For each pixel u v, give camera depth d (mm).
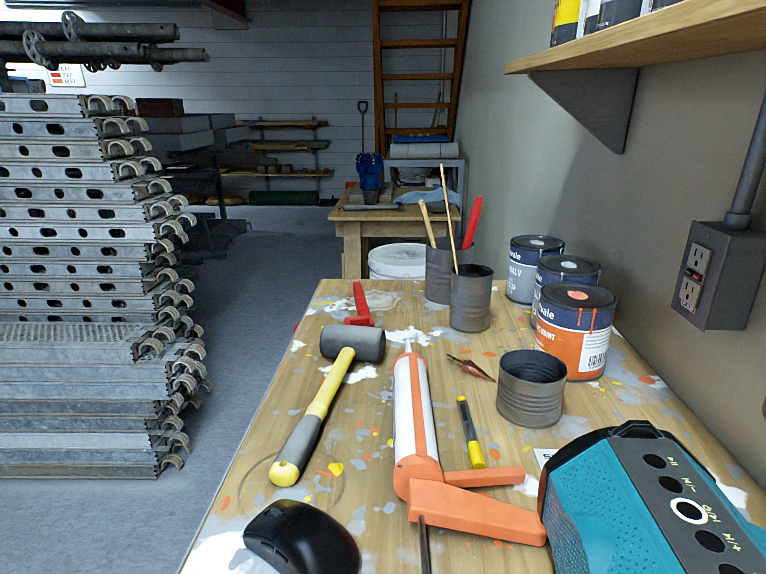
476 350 804
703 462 560
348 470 549
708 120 629
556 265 840
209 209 6000
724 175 596
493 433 606
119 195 1647
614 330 869
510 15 1859
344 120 6075
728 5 288
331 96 5975
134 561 1451
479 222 2563
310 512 446
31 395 1629
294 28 5711
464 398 653
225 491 523
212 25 5747
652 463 343
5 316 1852
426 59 5765
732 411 578
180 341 1707
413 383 621
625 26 420
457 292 847
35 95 1533
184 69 5947
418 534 469
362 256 2541
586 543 314
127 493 1694
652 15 375
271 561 434
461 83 3542
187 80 5993
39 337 1602
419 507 454
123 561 1452
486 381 717
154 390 1600
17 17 5838
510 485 526
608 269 921
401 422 560
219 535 472
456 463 558
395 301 1001
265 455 574
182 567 442
